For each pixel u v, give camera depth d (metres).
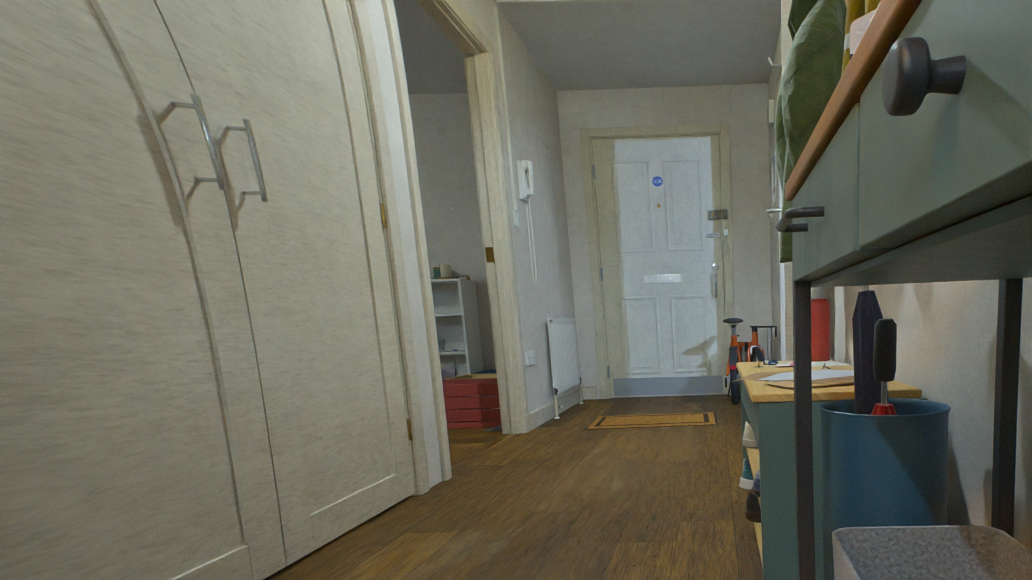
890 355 0.944
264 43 1.595
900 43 0.253
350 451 1.813
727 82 4.338
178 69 1.356
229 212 1.412
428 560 1.559
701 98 4.394
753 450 1.845
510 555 1.569
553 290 4.055
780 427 1.208
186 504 1.283
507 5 3.247
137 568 1.202
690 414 3.730
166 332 1.256
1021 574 0.769
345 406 1.797
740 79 4.293
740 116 4.408
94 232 1.167
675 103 4.401
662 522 1.772
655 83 4.315
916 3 0.320
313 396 1.661
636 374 4.694
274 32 1.634
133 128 1.259
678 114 4.411
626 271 4.579
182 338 1.287
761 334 4.635
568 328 4.156
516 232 3.357
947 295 1.139
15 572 1.066
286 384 1.550
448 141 4.460
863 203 0.430
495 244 3.159
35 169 1.122
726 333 4.637
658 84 4.334
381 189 2.015
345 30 1.904
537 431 3.363
